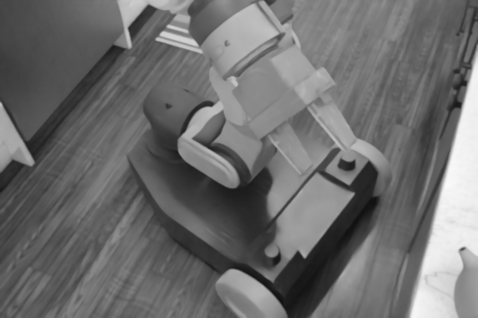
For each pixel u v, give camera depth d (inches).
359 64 80.41
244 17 21.89
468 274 18.92
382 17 87.08
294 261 51.95
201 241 55.93
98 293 59.26
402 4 88.98
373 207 64.73
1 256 62.62
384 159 60.54
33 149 72.60
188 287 59.27
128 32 87.31
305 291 58.43
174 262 61.24
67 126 74.97
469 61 53.10
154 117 58.82
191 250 60.13
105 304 58.43
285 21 41.04
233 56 22.06
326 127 22.01
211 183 59.75
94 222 65.00
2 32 58.66
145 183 60.11
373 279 58.98
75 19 69.46
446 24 85.35
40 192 68.11
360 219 63.77
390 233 62.44
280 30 22.56
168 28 87.31
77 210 66.18
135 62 82.71
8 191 68.41
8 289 59.99
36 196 67.74
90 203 66.75
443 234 22.01
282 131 24.08
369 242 61.82
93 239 63.54
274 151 56.72
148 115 59.55
